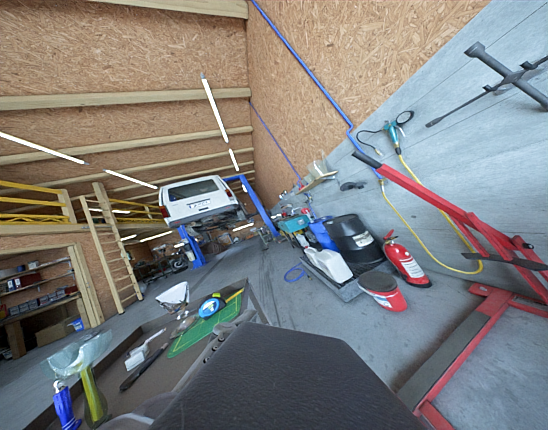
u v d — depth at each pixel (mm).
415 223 879
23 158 2031
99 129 2069
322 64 978
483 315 574
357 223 1149
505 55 405
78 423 191
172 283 3195
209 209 3023
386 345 606
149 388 212
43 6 1053
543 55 364
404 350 568
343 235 1162
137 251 6274
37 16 1082
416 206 824
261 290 1463
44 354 1727
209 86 1999
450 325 599
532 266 418
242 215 3703
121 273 2753
